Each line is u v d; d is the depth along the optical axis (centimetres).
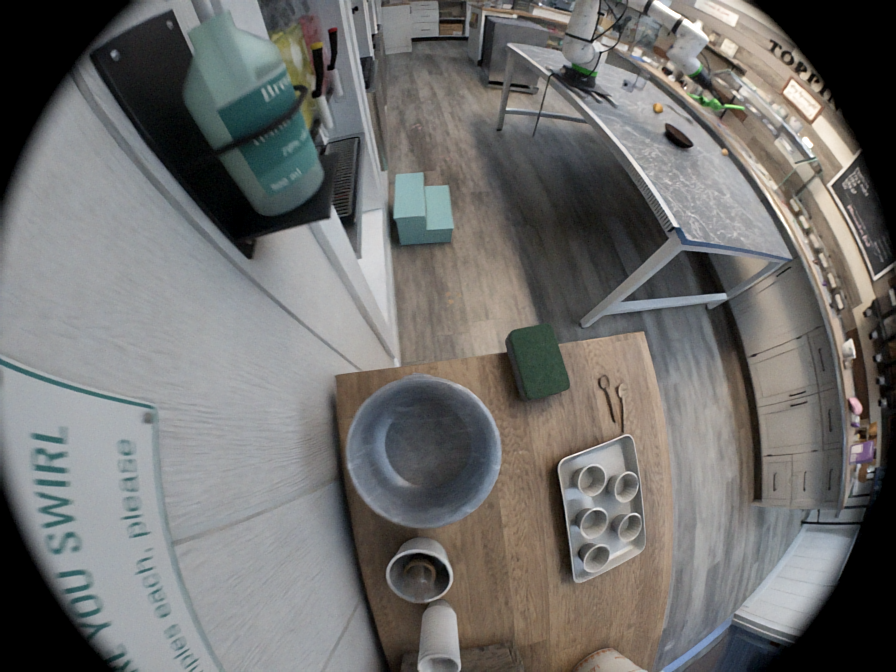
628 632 23.0
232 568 11.2
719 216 63.0
